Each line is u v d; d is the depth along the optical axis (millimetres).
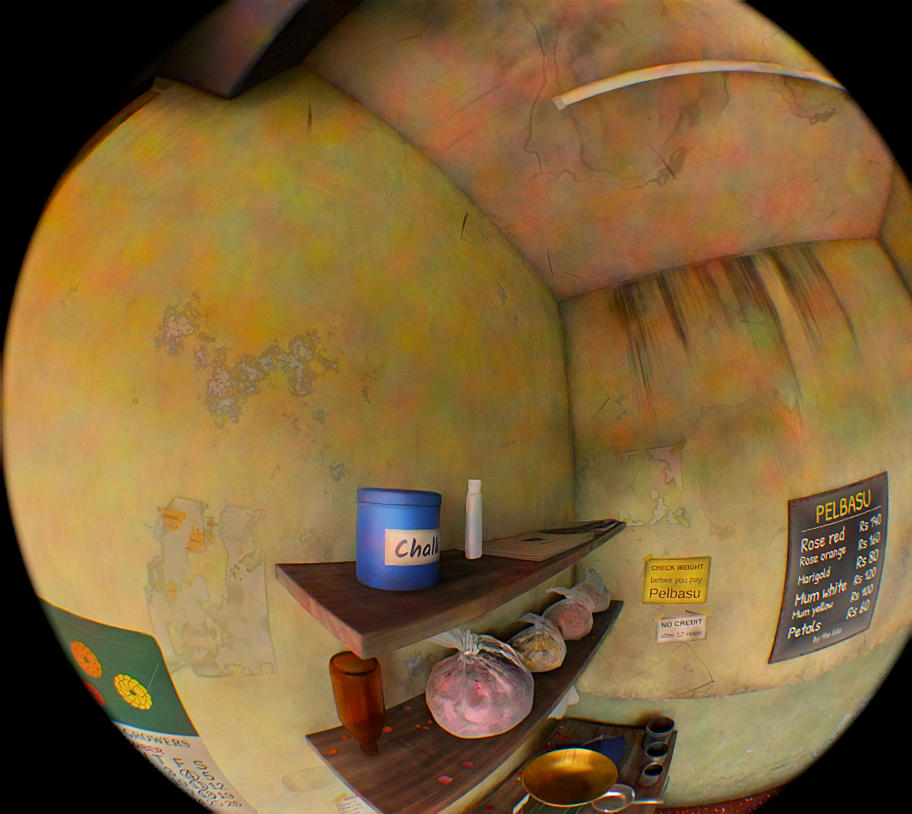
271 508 293
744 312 846
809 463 593
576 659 503
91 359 109
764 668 433
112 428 136
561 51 329
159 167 129
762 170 460
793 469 634
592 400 1195
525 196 838
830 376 569
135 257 146
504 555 465
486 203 874
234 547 240
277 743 149
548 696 372
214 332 257
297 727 191
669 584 816
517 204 874
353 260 451
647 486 976
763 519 670
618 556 966
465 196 825
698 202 713
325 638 295
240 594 226
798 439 641
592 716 756
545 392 1042
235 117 210
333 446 385
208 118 163
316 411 371
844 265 485
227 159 230
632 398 1091
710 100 324
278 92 264
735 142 420
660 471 960
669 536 874
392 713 306
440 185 715
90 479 99
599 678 823
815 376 619
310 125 353
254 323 304
